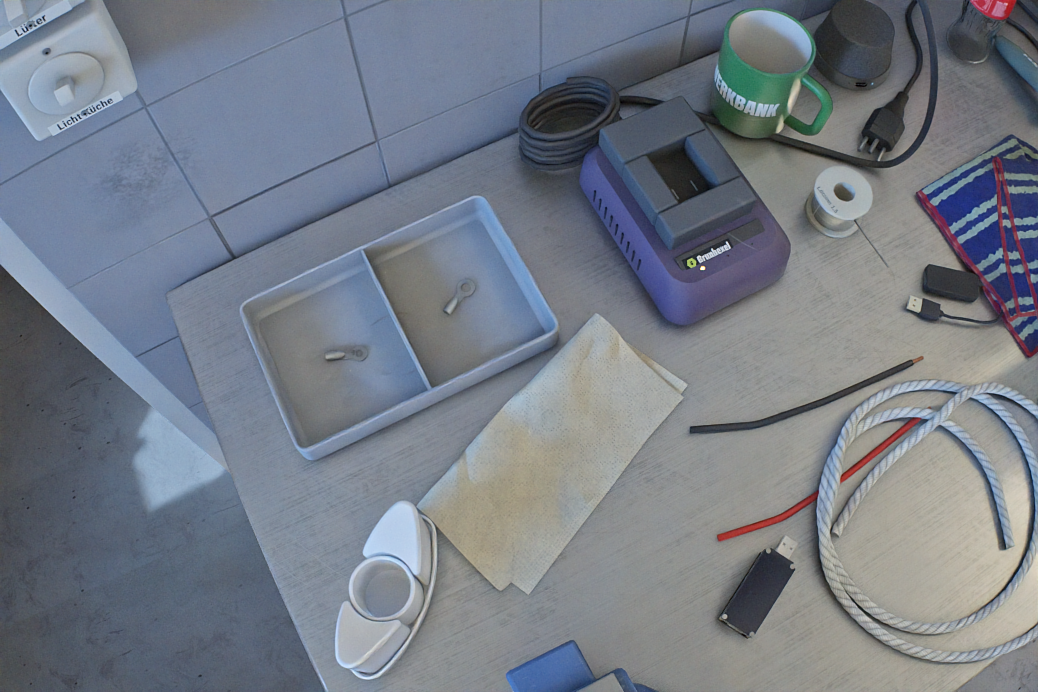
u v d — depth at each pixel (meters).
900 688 0.607
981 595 0.631
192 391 0.951
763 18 0.750
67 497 1.556
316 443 0.693
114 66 0.483
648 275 0.717
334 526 0.671
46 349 1.677
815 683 0.614
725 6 0.804
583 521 0.667
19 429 1.611
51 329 1.694
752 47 0.785
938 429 0.687
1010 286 0.725
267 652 1.447
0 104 0.504
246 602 1.481
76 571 1.501
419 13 0.637
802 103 0.815
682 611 0.640
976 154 0.792
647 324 0.730
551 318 0.706
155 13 0.517
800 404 0.700
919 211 0.767
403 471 0.687
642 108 0.814
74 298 0.726
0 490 1.561
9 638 1.445
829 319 0.728
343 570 0.658
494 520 0.668
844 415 0.695
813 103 0.815
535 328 0.727
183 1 0.521
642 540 0.662
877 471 0.667
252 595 1.486
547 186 0.783
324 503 0.678
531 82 0.775
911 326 0.723
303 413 0.703
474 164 0.794
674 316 0.713
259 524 0.672
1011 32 0.858
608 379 0.702
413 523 0.589
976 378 0.703
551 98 0.769
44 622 1.461
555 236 0.763
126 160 0.614
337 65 0.643
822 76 0.828
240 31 0.568
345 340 0.726
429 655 0.632
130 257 0.709
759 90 0.731
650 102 0.810
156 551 1.517
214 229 0.737
